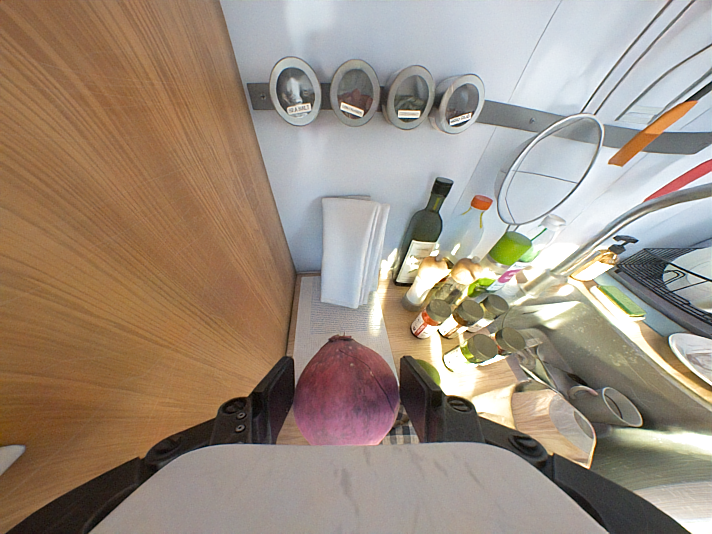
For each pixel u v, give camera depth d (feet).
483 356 0.800
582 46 0.576
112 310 0.231
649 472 0.779
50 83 0.169
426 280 1.059
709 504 0.681
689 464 0.816
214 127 0.470
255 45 0.544
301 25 0.518
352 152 0.874
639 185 1.080
